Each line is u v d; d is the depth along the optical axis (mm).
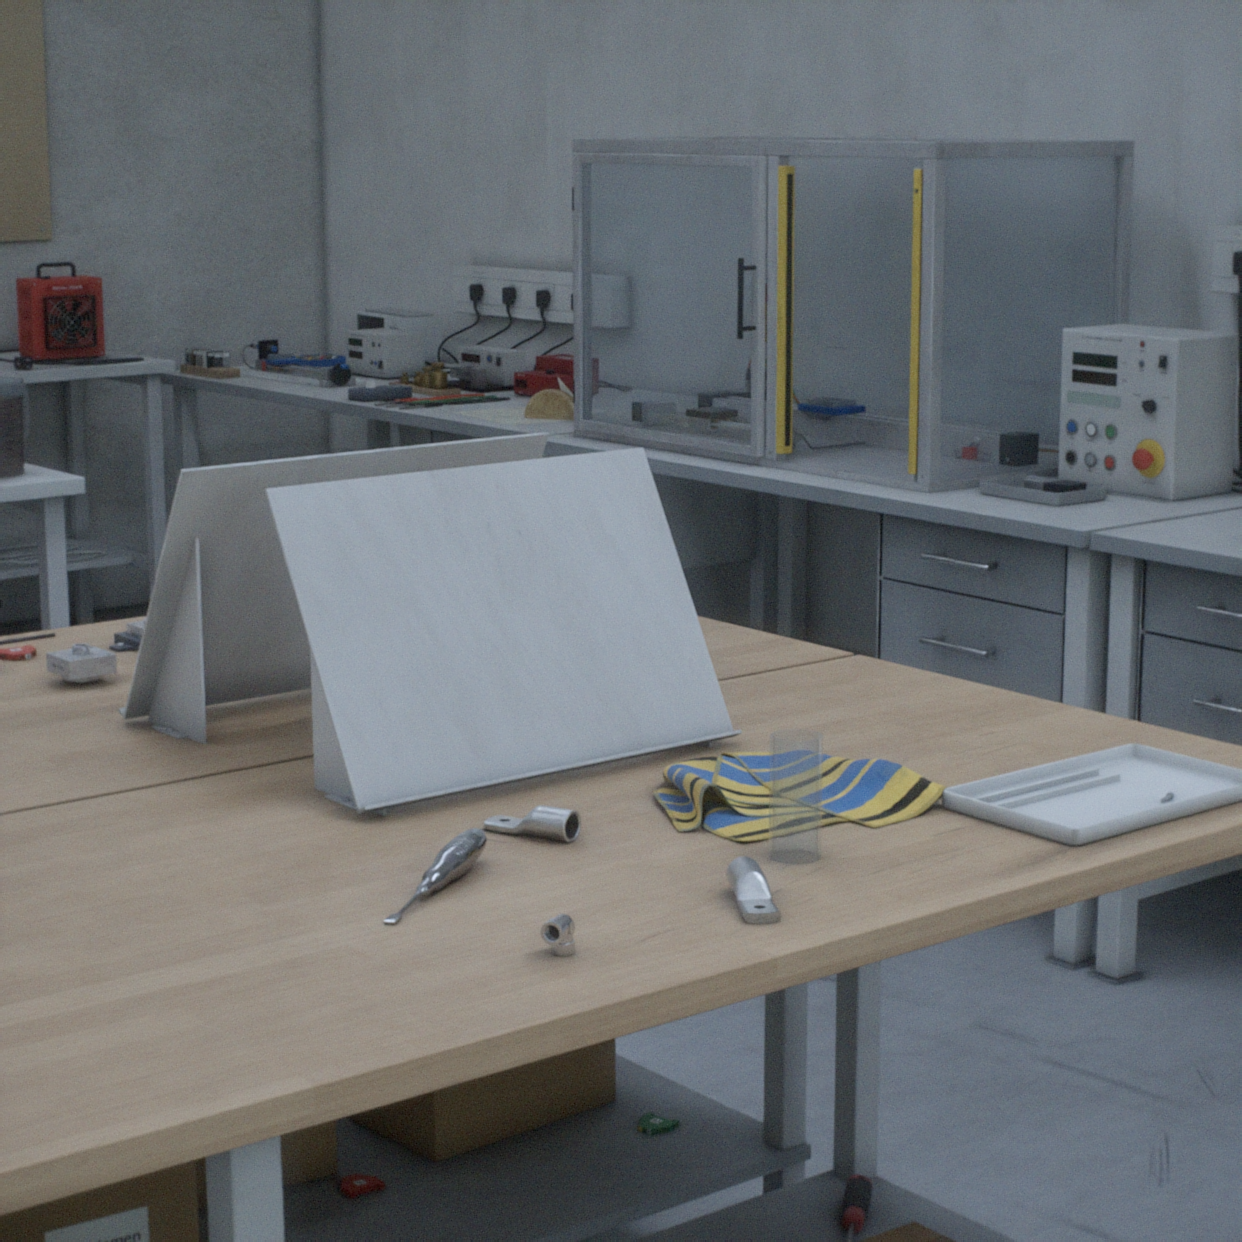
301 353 7593
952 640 4579
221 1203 1707
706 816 2277
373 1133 3171
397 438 7397
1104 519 4344
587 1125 3195
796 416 5371
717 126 6085
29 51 6870
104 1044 1742
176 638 2591
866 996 2976
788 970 1935
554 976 1879
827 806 2314
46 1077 1682
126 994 1842
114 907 2044
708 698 2564
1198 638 4123
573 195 5359
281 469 2553
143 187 7174
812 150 4776
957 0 5407
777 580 6036
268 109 7388
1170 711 4190
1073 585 4307
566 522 2536
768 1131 3134
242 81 7319
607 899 2063
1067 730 2620
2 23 6808
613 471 2593
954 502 4537
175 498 2494
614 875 2128
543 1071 3179
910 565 4640
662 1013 1858
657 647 2549
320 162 7528
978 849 2199
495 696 2416
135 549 7344
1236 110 4862
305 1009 1811
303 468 2570
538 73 6626
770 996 3097
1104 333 4611
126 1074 1687
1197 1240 3344
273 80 7383
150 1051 1729
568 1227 2900
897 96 5589
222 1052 1727
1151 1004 4238
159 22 7122
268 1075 1686
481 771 2378
